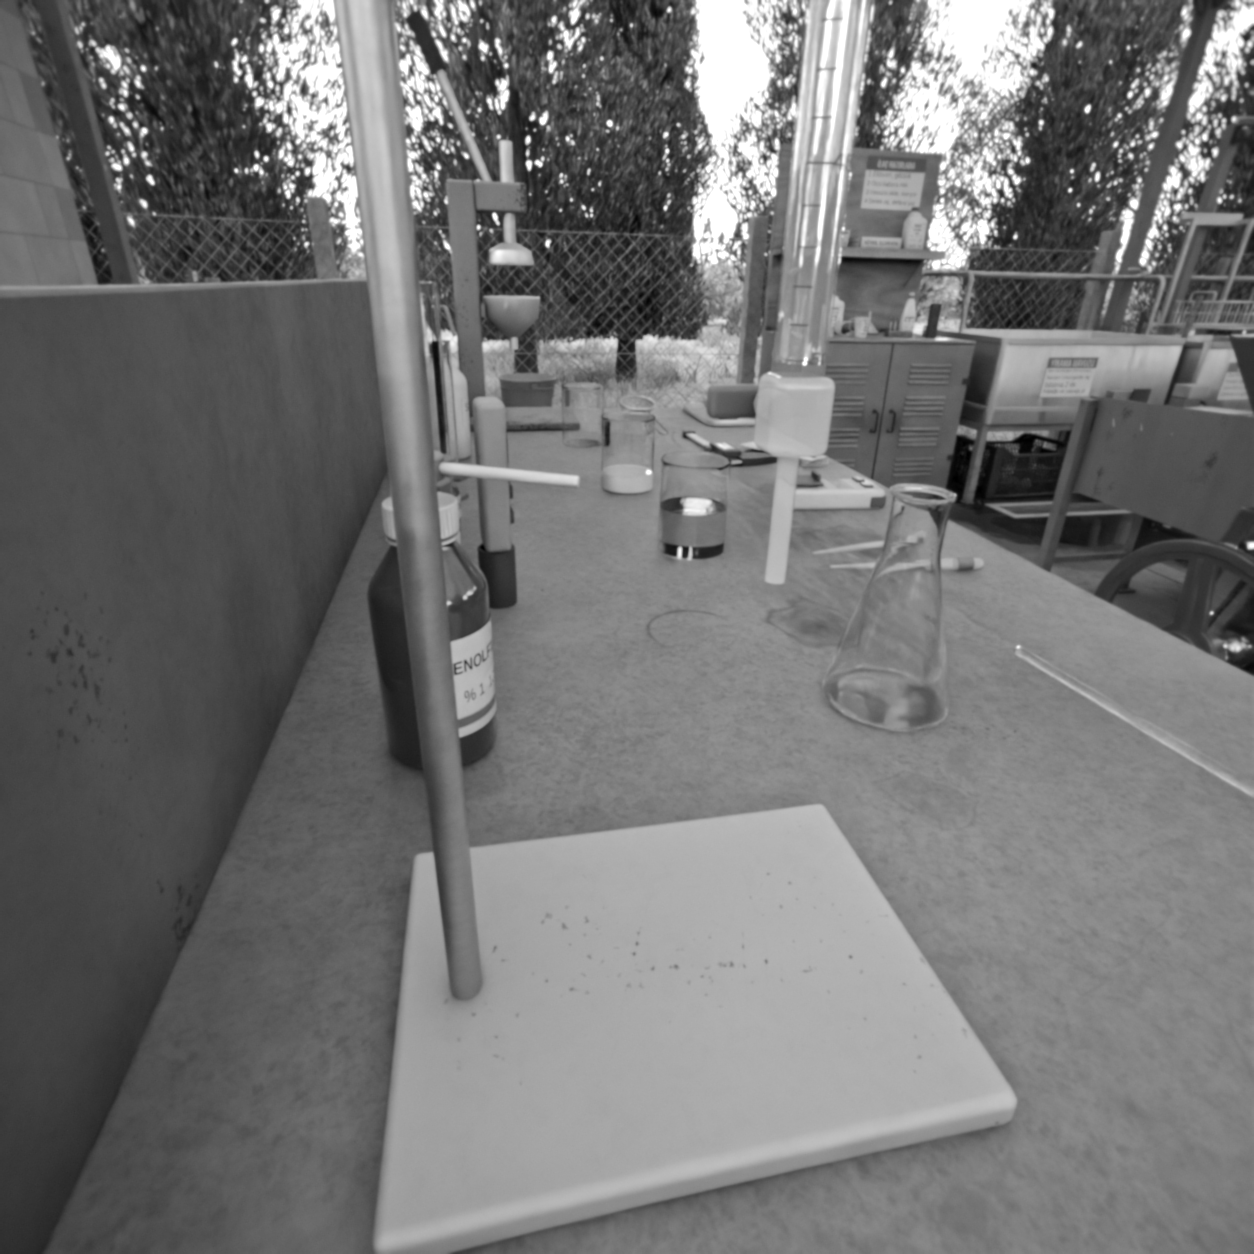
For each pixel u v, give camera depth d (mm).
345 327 746
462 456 1075
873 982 272
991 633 582
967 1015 276
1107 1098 250
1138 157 6149
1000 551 764
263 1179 222
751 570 697
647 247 6508
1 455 203
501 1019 255
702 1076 239
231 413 389
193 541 329
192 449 334
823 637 569
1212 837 370
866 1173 227
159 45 5118
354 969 288
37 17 4763
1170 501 2258
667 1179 213
